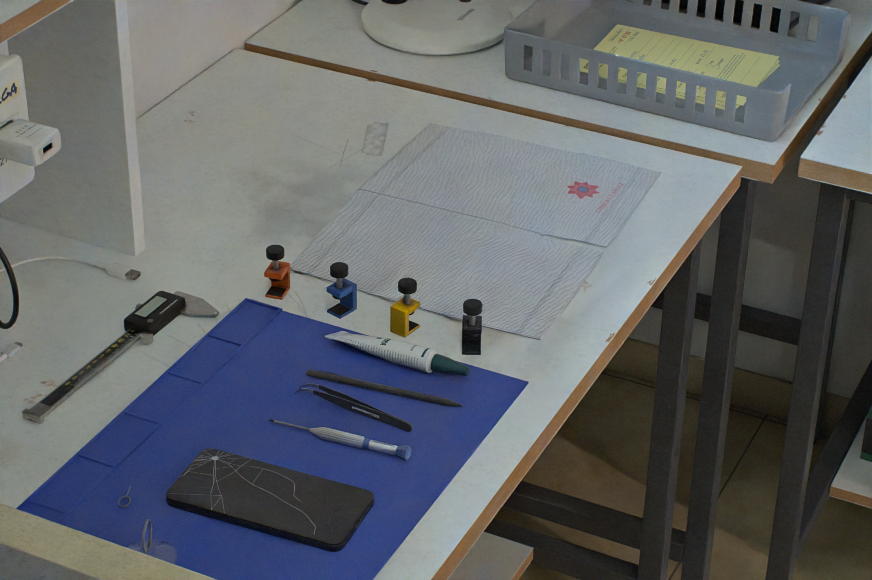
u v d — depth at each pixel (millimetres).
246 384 1720
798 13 2393
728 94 2130
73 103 1847
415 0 2400
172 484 1595
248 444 1644
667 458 2269
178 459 1625
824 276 2205
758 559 2729
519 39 2228
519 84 2255
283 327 1800
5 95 1558
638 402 3053
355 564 1512
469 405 1698
